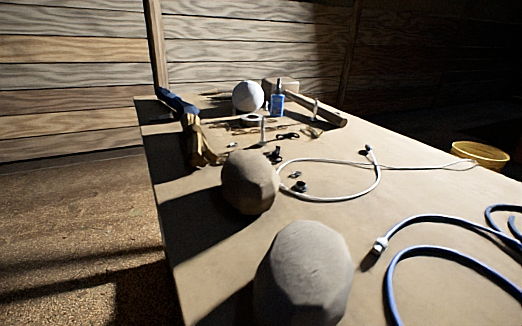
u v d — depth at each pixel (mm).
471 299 257
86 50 1863
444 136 3019
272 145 576
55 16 1714
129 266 1220
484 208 397
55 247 1301
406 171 494
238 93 752
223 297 247
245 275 270
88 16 1788
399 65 3362
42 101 1876
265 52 2472
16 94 1796
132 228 1445
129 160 2151
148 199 1689
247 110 773
